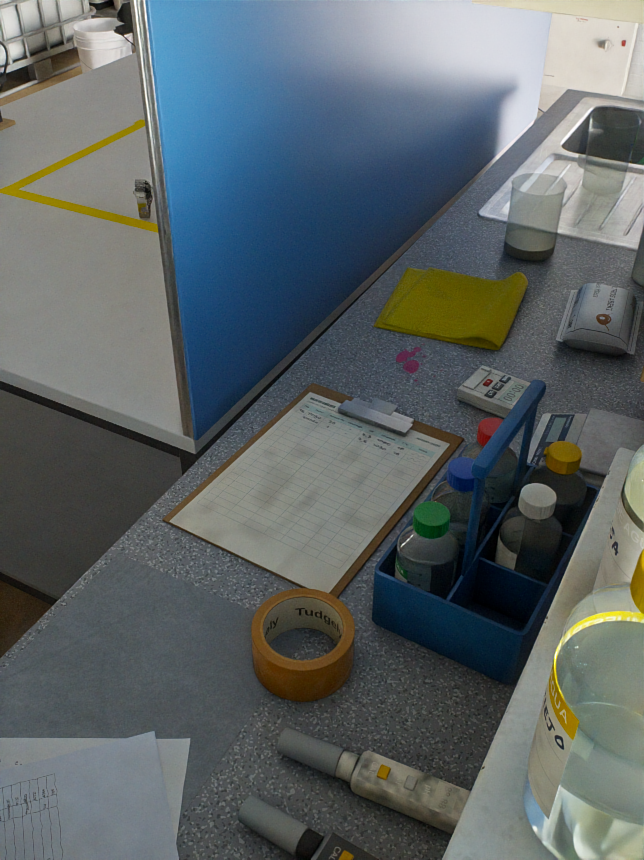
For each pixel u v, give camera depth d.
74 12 5.247
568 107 2.128
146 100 0.993
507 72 2.026
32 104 2.430
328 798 0.754
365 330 1.339
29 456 2.152
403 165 1.653
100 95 2.491
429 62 1.614
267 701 0.829
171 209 1.065
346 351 1.294
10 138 2.229
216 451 1.115
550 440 1.095
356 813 0.744
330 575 0.947
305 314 1.476
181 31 0.981
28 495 2.043
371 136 1.493
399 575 0.861
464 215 1.656
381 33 1.410
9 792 0.754
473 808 0.435
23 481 2.081
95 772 0.769
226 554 0.976
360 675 0.852
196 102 1.043
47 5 5.050
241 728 0.806
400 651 0.874
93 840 0.722
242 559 0.970
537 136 1.977
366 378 1.241
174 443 1.315
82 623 0.900
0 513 1.996
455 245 1.560
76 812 0.741
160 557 0.972
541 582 0.856
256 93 1.149
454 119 1.816
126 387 1.390
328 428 1.146
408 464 1.090
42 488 2.062
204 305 1.193
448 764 0.779
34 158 2.126
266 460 1.095
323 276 1.493
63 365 1.438
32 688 0.839
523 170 1.817
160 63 0.966
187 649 0.875
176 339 1.191
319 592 0.870
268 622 0.858
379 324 1.348
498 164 1.850
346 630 0.834
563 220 1.649
